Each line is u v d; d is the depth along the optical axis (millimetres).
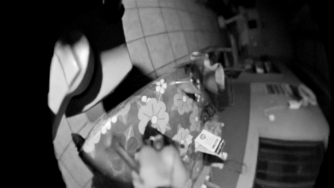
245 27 3278
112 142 69
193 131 467
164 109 318
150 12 840
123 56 213
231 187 548
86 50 79
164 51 1100
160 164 102
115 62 193
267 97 1190
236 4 2965
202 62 516
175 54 1259
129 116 215
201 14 1822
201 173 548
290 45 1885
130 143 213
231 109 1397
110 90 189
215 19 2586
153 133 278
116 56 193
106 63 169
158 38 1002
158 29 982
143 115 252
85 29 80
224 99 973
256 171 568
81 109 106
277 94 1094
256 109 1131
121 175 173
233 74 2051
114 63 191
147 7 789
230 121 1201
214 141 459
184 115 406
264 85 1493
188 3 1412
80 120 325
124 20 604
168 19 1087
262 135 802
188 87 333
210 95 611
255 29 2977
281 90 1097
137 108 236
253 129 909
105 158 141
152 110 279
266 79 1501
